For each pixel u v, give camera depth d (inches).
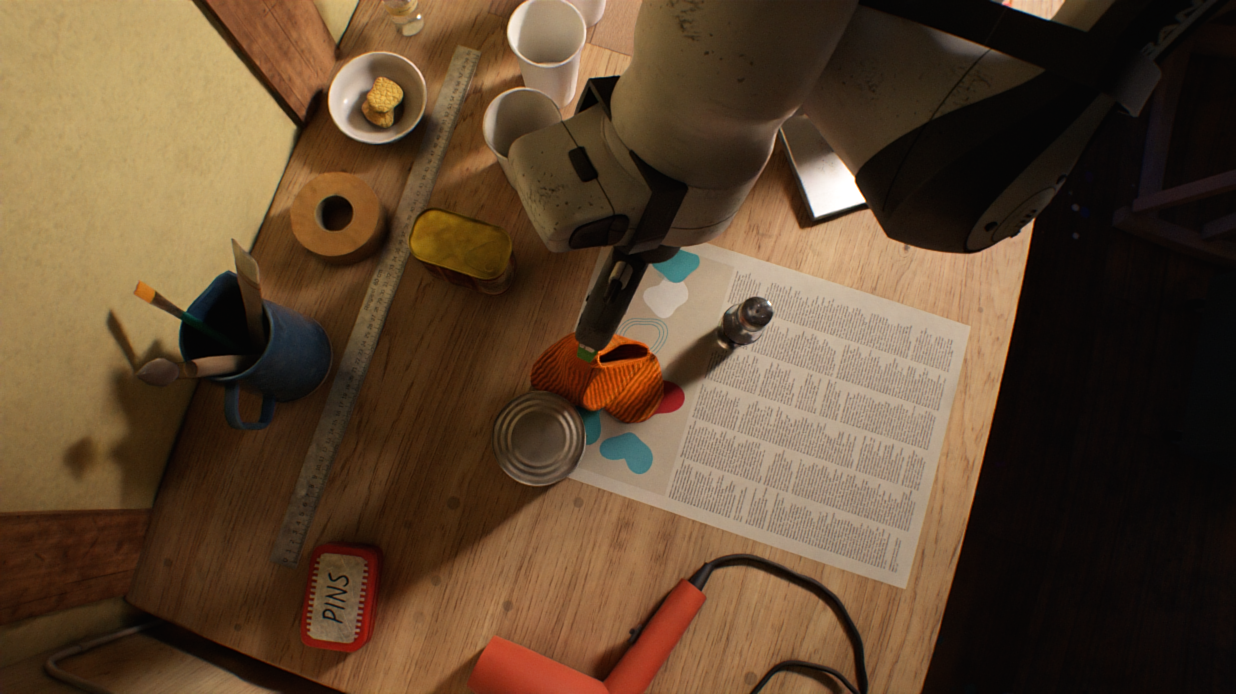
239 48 26.00
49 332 21.03
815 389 30.82
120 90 20.81
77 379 22.97
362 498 29.81
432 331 30.97
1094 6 10.29
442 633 29.02
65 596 24.74
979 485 63.87
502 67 32.96
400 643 28.93
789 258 31.74
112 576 27.52
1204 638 61.90
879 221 13.53
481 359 30.81
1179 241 65.58
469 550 29.55
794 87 12.11
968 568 62.70
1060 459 64.33
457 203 31.90
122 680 24.81
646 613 29.26
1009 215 12.10
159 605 28.95
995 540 63.11
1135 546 63.11
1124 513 63.59
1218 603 62.41
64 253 20.70
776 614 29.33
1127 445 64.63
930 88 11.83
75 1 18.12
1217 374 59.64
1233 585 62.70
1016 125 11.04
